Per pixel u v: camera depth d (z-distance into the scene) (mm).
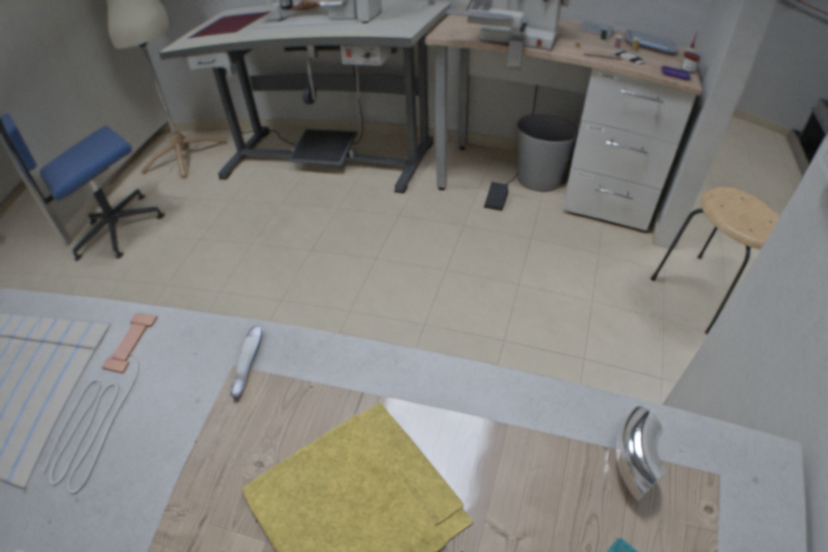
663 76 1448
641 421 589
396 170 2251
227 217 2083
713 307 1962
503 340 1815
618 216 2079
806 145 2611
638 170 1841
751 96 2656
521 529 579
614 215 2080
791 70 2370
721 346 1108
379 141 2372
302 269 1936
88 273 1932
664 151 1727
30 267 1967
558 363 1784
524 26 1356
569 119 2136
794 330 763
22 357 654
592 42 1550
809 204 734
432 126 2326
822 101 2320
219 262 1951
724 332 1101
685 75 1467
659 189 1897
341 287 1897
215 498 575
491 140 2335
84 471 579
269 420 623
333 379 654
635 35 1627
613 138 1739
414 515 570
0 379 635
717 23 1355
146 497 570
